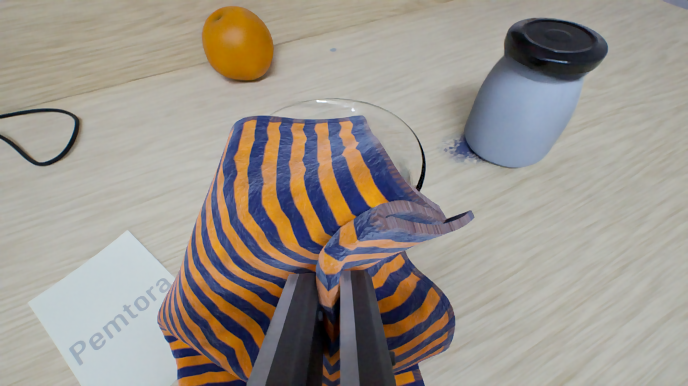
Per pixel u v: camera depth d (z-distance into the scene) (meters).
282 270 0.111
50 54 0.293
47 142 0.283
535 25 0.206
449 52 0.369
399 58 0.363
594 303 0.188
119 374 0.168
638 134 0.278
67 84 0.316
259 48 0.301
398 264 0.120
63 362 0.172
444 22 0.417
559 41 0.193
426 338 0.117
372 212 0.066
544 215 0.227
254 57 0.302
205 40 0.295
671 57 0.356
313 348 0.064
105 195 0.244
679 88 0.319
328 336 0.080
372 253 0.089
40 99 0.315
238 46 0.290
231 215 0.105
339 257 0.073
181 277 0.128
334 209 0.089
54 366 0.171
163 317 0.147
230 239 0.106
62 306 0.191
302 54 0.371
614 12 0.428
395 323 0.105
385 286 0.107
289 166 0.108
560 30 0.201
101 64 0.317
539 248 0.211
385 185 0.083
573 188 0.242
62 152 0.267
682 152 0.264
